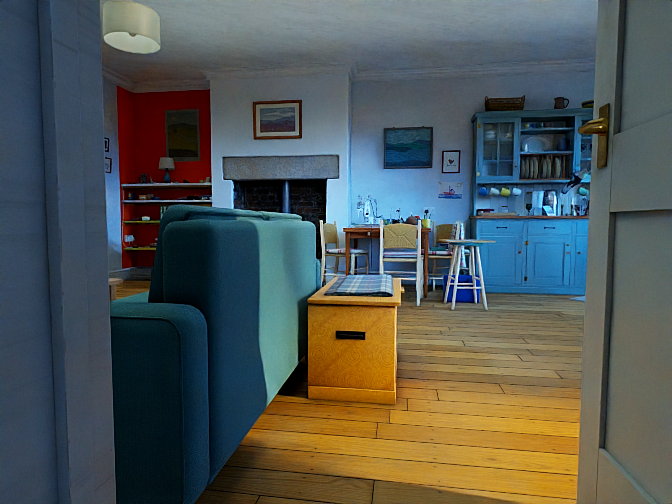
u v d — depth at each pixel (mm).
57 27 337
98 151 401
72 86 353
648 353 880
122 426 937
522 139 5168
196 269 1036
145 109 5940
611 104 1010
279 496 1237
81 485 369
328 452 1475
